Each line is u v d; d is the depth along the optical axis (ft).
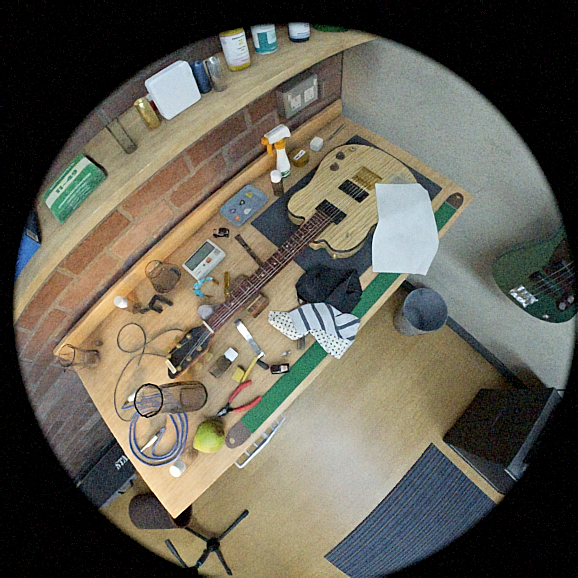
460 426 4.169
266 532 4.176
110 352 2.322
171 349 2.280
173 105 1.260
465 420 4.175
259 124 2.392
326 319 2.140
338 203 2.391
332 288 2.262
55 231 1.163
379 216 2.299
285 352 2.152
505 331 3.774
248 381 2.104
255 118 2.295
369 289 2.286
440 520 3.941
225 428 2.046
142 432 2.081
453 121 2.160
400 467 4.331
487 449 3.130
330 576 3.813
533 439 2.563
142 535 4.220
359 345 5.041
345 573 3.798
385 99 2.518
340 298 2.186
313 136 2.899
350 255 2.348
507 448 2.785
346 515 4.167
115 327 2.394
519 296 2.527
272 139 2.200
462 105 1.954
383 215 2.300
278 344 2.213
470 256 3.315
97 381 2.248
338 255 2.317
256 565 3.980
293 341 2.210
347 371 4.916
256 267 2.448
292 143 2.759
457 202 2.471
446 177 2.587
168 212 2.341
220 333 2.286
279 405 2.064
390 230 2.372
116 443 4.837
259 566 3.970
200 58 1.506
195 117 1.300
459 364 4.759
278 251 2.258
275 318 2.262
